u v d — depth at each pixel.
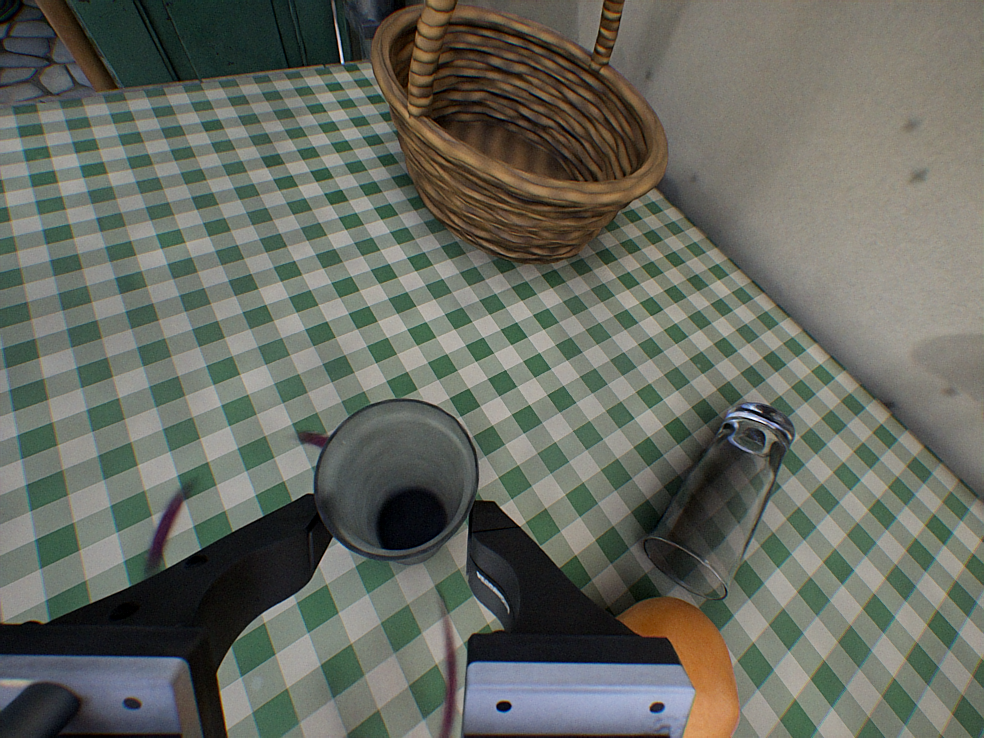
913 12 0.291
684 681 0.072
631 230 0.434
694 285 0.409
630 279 0.398
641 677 0.072
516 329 0.346
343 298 0.331
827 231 0.390
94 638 0.072
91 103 0.389
